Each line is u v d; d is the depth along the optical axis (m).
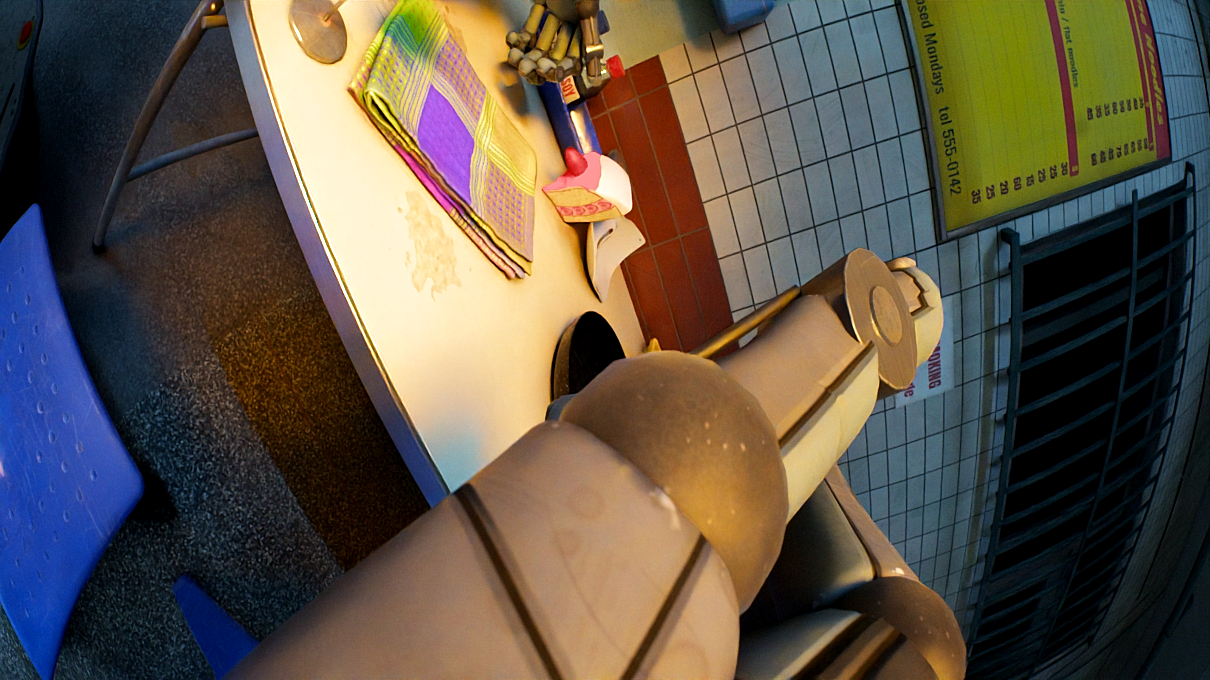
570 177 0.561
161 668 0.376
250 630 0.583
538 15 0.478
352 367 0.998
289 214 0.239
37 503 0.109
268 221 0.825
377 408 0.284
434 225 0.352
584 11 0.427
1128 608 0.938
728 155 0.771
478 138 0.431
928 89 0.637
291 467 0.778
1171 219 0.530
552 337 0.517
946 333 0.788
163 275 0.566
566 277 0.594
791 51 0.680
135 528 0.423
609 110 0.784
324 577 0.780
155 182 0.553
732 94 0.730
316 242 0.243
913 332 0.063
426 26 0.360
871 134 0.698
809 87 0.695
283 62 0.220
